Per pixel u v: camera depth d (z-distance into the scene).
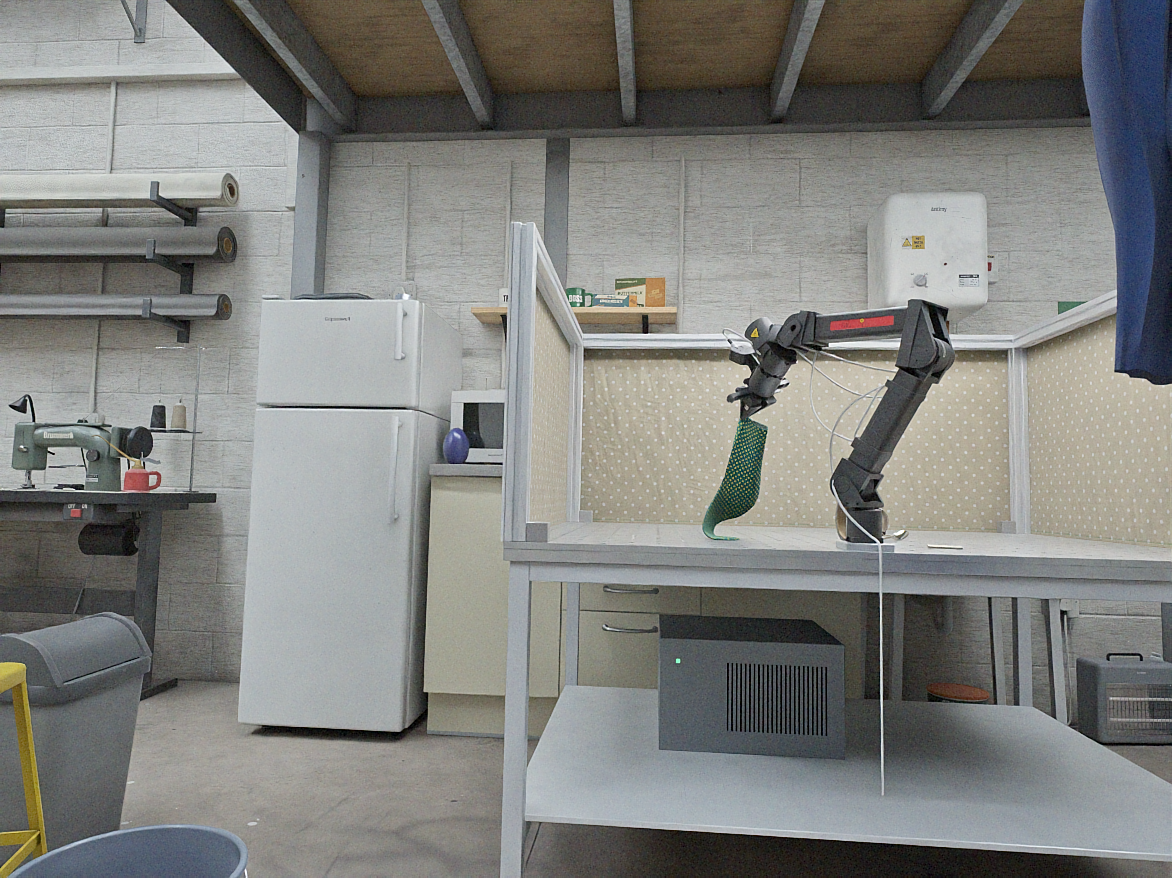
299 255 3.139
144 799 1.968
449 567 2.514
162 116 3.377
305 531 2.499
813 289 3.060
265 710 2.464
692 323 3.094
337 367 2.533
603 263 3.147
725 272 3.097
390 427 2.501
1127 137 0.784
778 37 2.794
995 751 1.789
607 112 3.182
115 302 3.154
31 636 1.605
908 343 1.289
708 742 1.735
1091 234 2.980
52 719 1.560
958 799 1.496
